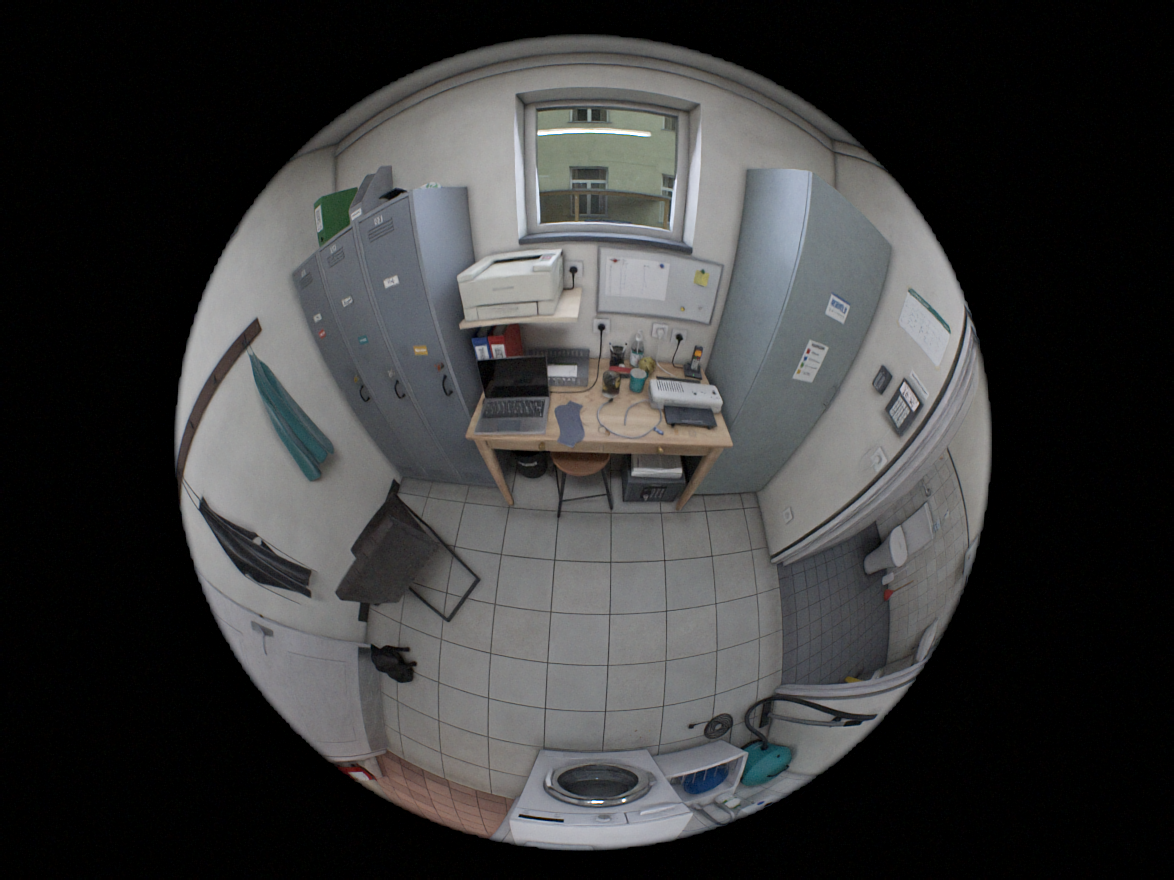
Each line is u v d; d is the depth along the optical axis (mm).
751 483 1564
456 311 953
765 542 1484
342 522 1073
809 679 683
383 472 1565
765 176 407
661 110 366
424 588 1297
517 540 1566
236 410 286
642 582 1399
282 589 430
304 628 464
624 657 1103
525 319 928
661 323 1278
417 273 654
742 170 498
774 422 1102
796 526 1191
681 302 1158
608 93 282
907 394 374
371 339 841
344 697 369
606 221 5081
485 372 1147
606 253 993
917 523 655
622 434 1129
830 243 374
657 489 1593
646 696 920
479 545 1529
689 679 962
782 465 1393
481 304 878
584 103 375
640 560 1488
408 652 981
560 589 1379
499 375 1162
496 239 928
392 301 722
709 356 1405
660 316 1233
